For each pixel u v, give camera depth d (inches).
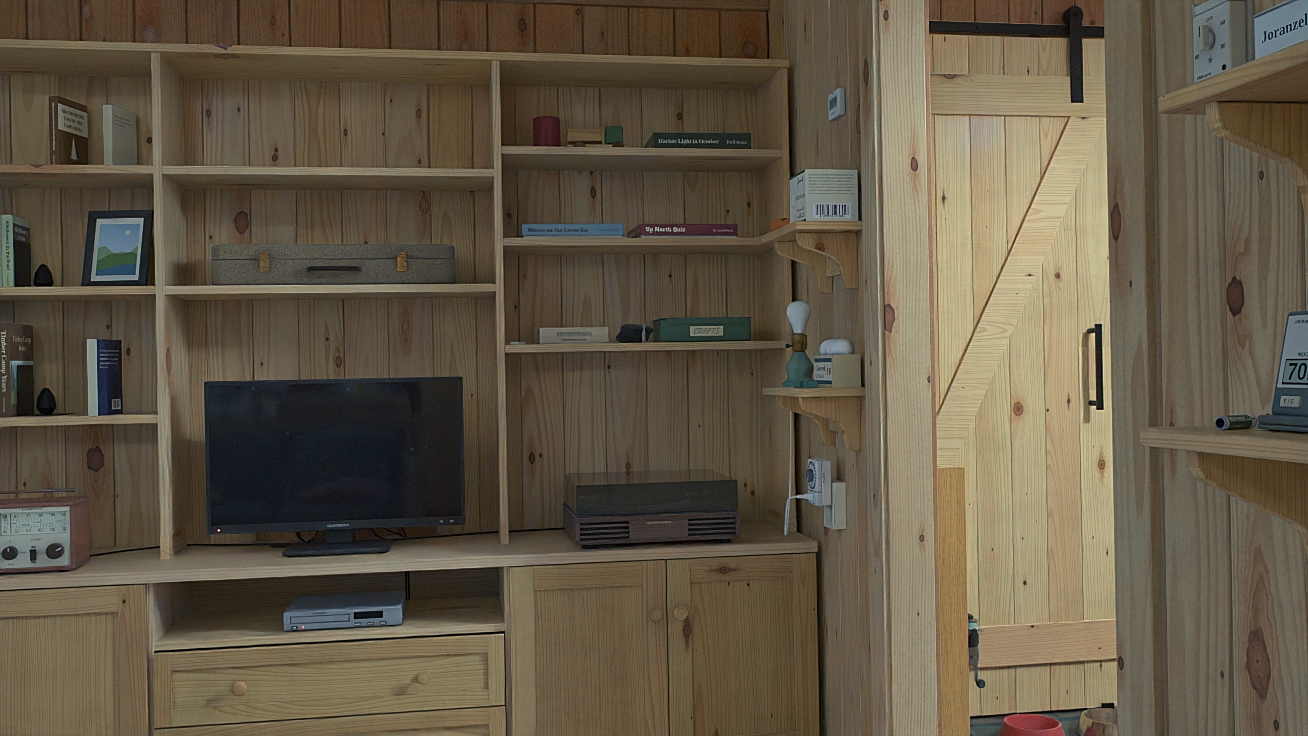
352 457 115.01
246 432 113.35
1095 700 137.51
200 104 122.36
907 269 98.89
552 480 128.36
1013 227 136.04
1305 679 50.41
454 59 116.76
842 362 103.07
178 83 119.87
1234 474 46.70
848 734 110.03
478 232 127.13
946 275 134.63
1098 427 137.72
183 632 110.27
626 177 129.87
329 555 112.59
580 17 129.49
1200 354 57.09
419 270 116.87
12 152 119.28
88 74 119.88
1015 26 136.10
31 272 119.54
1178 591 59.19
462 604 120.98
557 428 128.47
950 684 104.09
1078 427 137.30
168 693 105.51
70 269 120.16
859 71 101.98
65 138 115.33
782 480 124.81
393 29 126.09
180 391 118.23
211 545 120.42
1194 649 57.99
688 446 131.00
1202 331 56.91
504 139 127.64
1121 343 62.74
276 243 123.58
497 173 117.64
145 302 121.37
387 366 125.45
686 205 131.00
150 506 121.36
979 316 135.28
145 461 121.30
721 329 122.55
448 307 126.55
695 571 113.68
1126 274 62.15
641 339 122.23
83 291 111.21
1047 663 136.51
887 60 98.67
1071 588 137.06
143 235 116.42
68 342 120.10
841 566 111.14
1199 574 57.49
